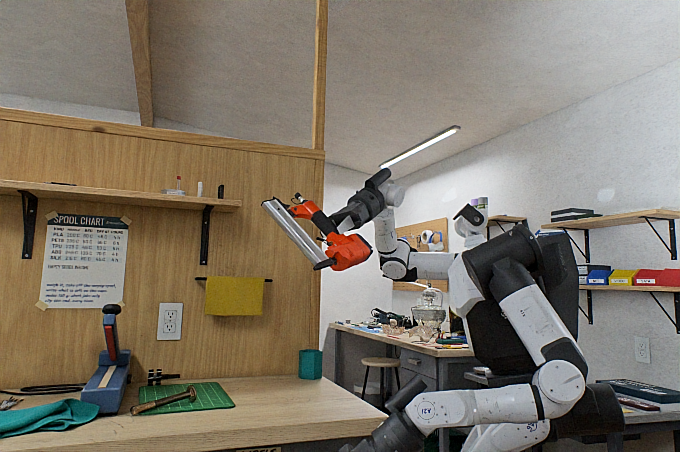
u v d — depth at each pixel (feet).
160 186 4.988
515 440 3.674
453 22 7.029
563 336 3.051
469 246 4.175
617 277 6.942
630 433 6.152
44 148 4.656
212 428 3.269
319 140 5.719
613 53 7.179
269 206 3.865
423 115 10.290
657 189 7.211
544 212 9.261
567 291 3.688
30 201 4.554
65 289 4.577
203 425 3.333
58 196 4.481
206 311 4.821
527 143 9.830
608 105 8.102
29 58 10.008
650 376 7.128
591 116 8.405
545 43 7.184
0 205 4.479
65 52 9.678
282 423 3.418
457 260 3.888
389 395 14.283
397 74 8.755
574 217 7.945
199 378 4.914
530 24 6.811
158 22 8.374
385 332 10.977
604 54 7.234
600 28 6.678
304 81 9.630
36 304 4.482
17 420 3.149
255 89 10.384
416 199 13.987
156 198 4.495
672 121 7.082
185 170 5.095
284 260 5.365
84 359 4.575
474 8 6.660
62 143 4.715
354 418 3.592
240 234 5.224
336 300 14.324
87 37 9.048
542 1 6.326
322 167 5.648
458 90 8.978
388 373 14.351
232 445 3.256
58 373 4.491
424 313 10.680
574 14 6.479
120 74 10.604
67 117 4.745
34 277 4.508
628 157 7.688
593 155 8.307
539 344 3.073
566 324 3.661
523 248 3.316
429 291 10.938
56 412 3.391
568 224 7.807
